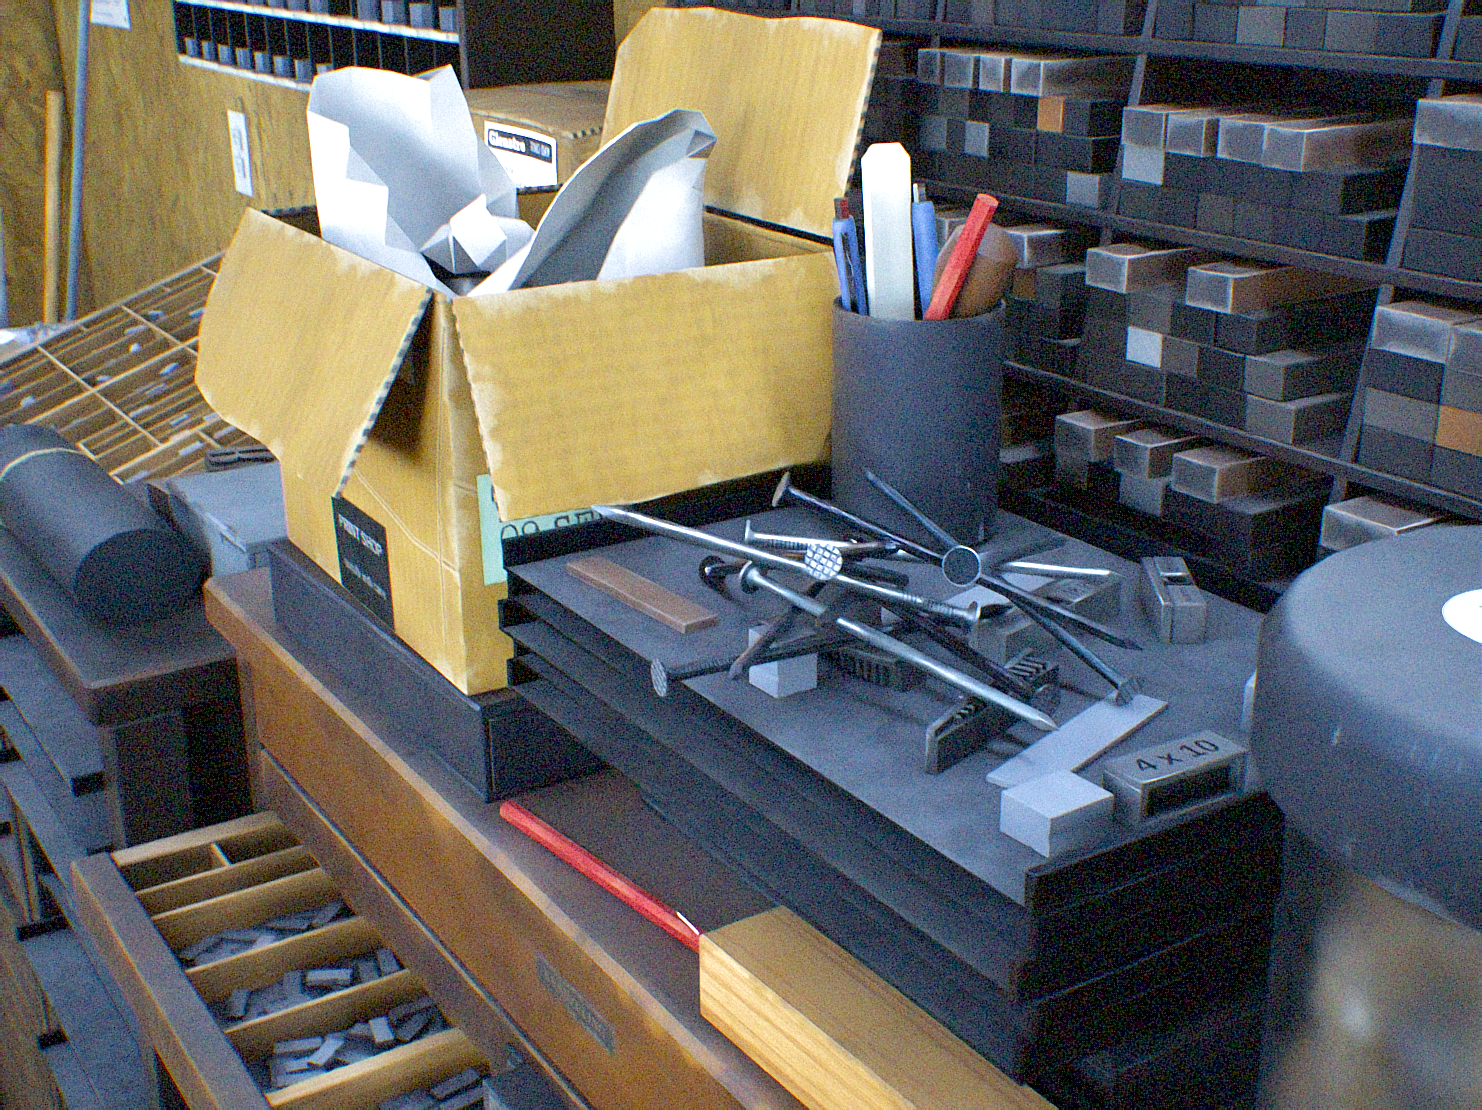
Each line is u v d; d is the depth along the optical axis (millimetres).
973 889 531
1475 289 669
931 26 920
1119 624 687
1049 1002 507
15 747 1338
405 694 870
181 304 2240
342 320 799
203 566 1224
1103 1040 527
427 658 841
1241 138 746
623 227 856
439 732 843
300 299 844
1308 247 731
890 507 754
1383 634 424
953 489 751
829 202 845
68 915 1415
